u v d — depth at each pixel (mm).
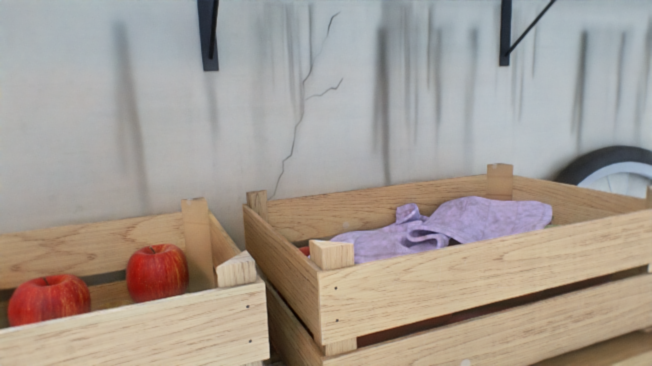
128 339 355
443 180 821
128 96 663
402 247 521
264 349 401
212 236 621
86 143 653
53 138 636
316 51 760
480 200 710
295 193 786
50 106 629
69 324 338
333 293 419
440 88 864
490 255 484
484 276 486
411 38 824
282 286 529
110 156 667
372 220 777
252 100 733
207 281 660
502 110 929
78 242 610
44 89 623
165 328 365
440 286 465
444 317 509
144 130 679
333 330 425
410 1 811
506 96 927
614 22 1007
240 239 761
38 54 614
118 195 679
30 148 628
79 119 645
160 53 671
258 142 747
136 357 360
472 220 659
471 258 475
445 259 462
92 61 639
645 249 581
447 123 883
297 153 776
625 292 580
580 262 539
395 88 828
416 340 464
